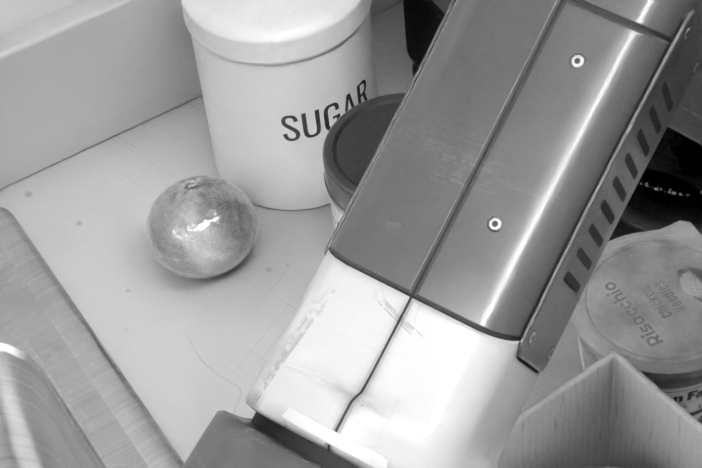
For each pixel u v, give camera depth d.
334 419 0.446
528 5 0.459
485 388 0.447
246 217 1.016
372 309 0.455
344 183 0.909
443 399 0.445
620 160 0.459
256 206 1.083
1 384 1.043
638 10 0.451
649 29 0.451
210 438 0.457
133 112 1.131
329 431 0.445
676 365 0.838
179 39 1.114
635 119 0.455
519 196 0.450
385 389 0.449
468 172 0.455
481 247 0.451
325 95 1.015
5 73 1.056
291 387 0.454
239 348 1.006
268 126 1.025
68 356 1.010
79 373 1.001
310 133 1.031
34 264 1.060
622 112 0.451
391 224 0.458
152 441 0.961
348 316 0.456
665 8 0.451
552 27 0.456
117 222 1.084
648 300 0.867
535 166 0.451
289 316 1.020
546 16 0.457
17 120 1.083
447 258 0.452
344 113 0.945
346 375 0.453
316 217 1.072
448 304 0.450
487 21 0.462
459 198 0.455
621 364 0.824
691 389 0.853
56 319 1.029
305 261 1.048
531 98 0.454
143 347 1.013
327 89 1.013
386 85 1.148
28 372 1.022
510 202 0.451
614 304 0.867
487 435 0.463
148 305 1.035
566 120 0.451
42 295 1.043
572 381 0.819
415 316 0.452
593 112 0.450
